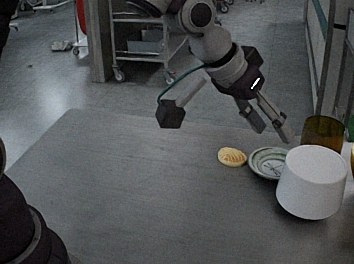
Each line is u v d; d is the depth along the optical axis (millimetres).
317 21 2661
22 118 2606
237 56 384
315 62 2625
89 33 2887
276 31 4372
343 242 517
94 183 647
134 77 3180
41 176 662
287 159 551
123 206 597
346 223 551
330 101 2263
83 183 646
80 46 3610
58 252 364
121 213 584
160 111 400
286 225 555
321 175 519
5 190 300
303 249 512
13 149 2261
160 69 3323
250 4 5655
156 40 3246
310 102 2771
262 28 4468
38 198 610
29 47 4047
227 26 4517
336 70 2150
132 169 681
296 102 2769
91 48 2954
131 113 2638
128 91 2945
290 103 2754
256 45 3894
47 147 743
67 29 4597
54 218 570
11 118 2610
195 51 387
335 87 2207
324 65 2154
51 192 624
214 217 575
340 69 2023
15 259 309
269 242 528
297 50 3788
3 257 300
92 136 778
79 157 713
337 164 540
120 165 692
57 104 2781
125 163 697
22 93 2975
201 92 2913
